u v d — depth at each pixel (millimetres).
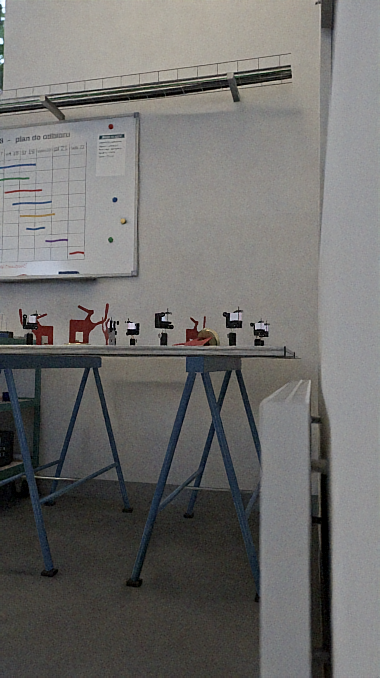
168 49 2778
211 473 2603
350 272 348
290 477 729
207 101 2710
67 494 2780
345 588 413
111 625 1430
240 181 2645
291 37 2620
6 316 2933
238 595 1620
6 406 2488
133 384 2728
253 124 2644
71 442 2797
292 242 2565
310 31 2598
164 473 1672
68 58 2921
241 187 2642
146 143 2781
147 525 1678
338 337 508
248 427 2570
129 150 2790
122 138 2802
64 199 2869
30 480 1787
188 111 2732
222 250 2649
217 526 2292
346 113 399
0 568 1812
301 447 727
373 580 220
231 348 1603
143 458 2694
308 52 2595
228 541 2103
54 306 2864
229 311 2624
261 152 2626
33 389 2868
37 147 2927
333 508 644
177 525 2299
